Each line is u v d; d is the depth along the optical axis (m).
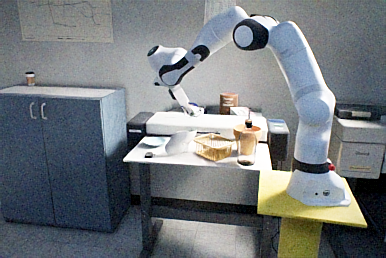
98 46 2.450
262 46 1.048
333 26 2.166
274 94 2.362
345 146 1.782
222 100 2.235
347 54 2.206
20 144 2.290
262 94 2.375
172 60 1.298
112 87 2.518
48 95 2.190
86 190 2.325
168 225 2.546
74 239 2.361
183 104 1.496
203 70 2.386
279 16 2.197
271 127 1.752
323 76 2.273
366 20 2.125
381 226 1.876
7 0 2.446
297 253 1.181
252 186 2.614
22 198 2.434
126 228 2.499
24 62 2.581
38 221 2.481
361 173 1.815
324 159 1.093
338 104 2.008
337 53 2.213
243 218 2.027
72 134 2.202
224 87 2.402
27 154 2.307
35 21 2.461
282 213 1.044
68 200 2.376
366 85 2.249
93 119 2.144
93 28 2.411
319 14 2.156
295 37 1.012
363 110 1.866
